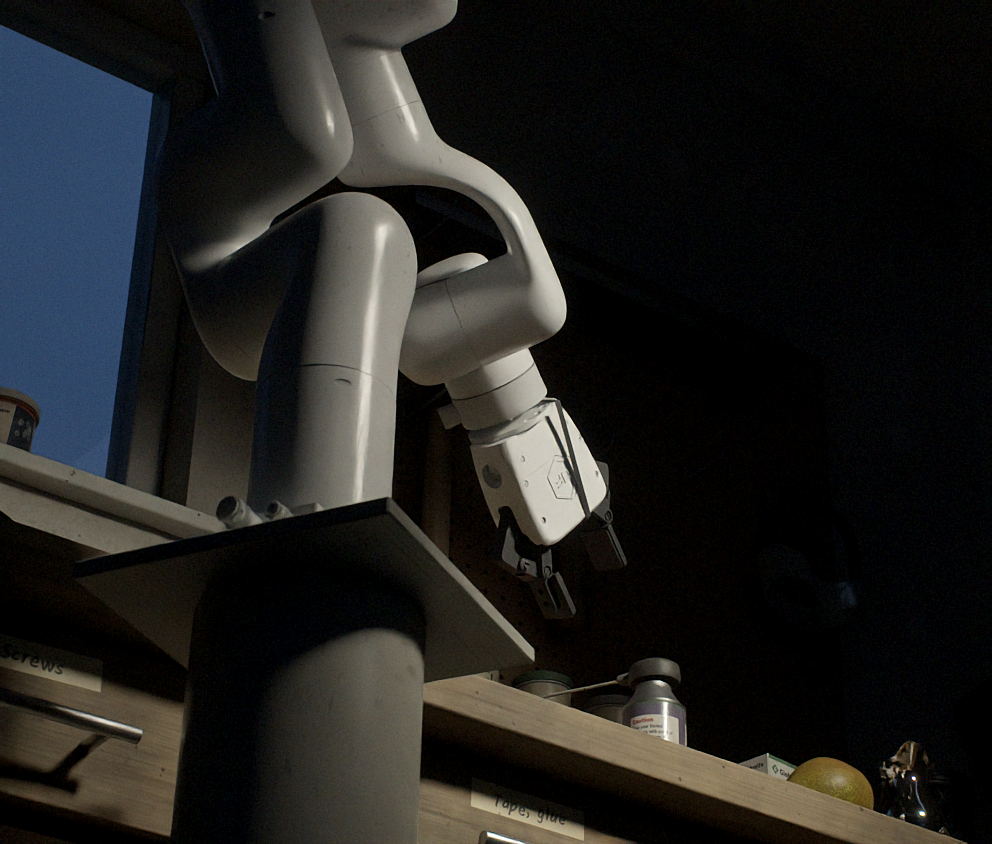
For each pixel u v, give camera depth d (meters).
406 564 1.441
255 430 1.565
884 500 3.289
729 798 1.916
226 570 1.452
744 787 1.931
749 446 3.128
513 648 1.535
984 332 3.614
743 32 3.567
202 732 1.414
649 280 3.151
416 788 1.436
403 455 2.745
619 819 1.905
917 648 3.194
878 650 3.144
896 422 3.383
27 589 1.624
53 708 1.583
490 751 1.839
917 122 3.739
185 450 2.606
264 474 1.529
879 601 3.189
